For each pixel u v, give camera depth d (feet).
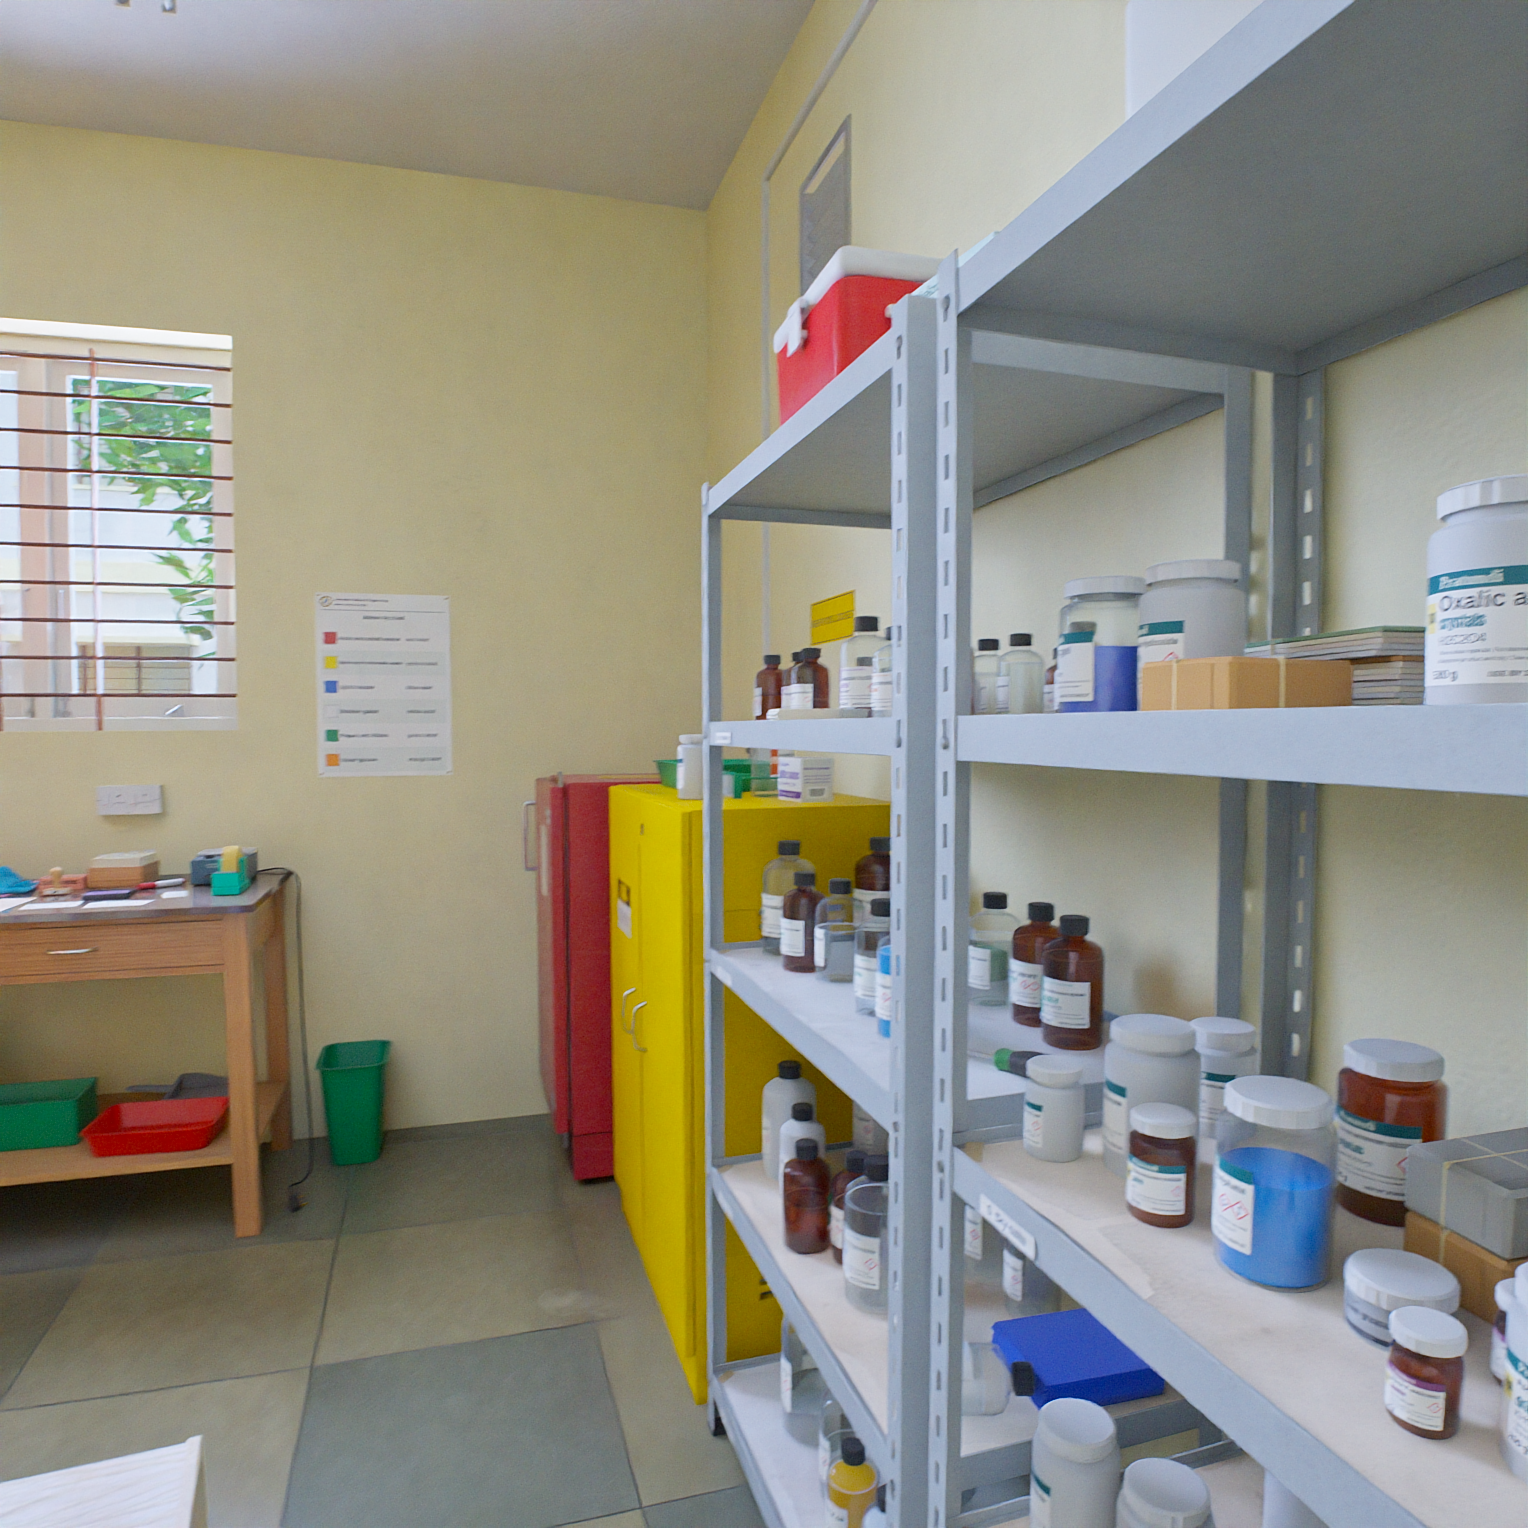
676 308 11.821
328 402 10.748
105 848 10.311
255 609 10.634
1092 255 2.881
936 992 3.303
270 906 10.287
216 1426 6.362
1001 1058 4.032
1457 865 3.124
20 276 9.822
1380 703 2.516
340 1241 8.782
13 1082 10.145
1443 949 3.173
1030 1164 3.178
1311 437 3.582
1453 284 3.022
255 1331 7.417
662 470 11.865
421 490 11.077
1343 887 3.540
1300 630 3.654
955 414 3.108
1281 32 1.861
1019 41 5.388
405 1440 6.276
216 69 9.067
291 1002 10.922
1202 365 3.797
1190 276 3.009
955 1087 3.345
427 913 11.309
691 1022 6.539
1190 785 4.282
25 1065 10.172
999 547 5.729
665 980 6.976
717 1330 6.442
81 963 8.381
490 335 11.213
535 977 11.702
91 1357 7.044
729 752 11.280
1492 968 3.016
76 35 8.518
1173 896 4.395
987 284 2.922
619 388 11.669
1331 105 2.146
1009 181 5.529
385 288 10.860
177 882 9.731
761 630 10.066
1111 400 4.184
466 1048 11.504
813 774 7.039
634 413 11.735
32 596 10.419
